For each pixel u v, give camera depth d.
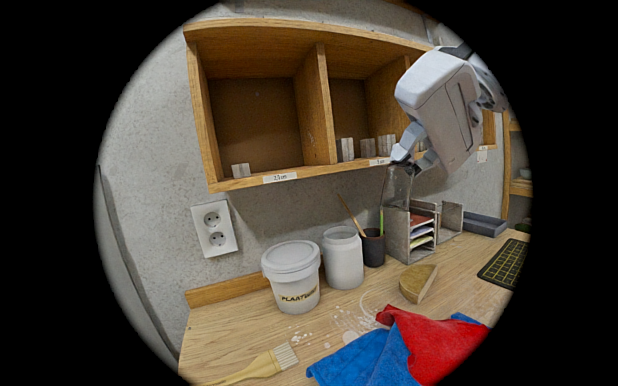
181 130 0.405
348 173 0.577
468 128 0.233
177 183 0.419
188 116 0.405
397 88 0.186
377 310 0.394
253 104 0.446
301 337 0.353
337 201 0.579
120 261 0.366
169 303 0.449
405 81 0.179
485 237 0.599
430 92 0.164
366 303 0.420
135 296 0.387
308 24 0.279
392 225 0.562
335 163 0.373
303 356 0.312
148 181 0.395
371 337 0.310
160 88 0.371
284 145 0.489
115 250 0.359
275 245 0.479
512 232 0.584
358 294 0.453
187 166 0.422
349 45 0.344
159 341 0.419
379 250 0.528
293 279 0.377
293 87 0.473
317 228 0.569
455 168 0.289
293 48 0.334
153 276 0.426
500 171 0.935
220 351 0.331
